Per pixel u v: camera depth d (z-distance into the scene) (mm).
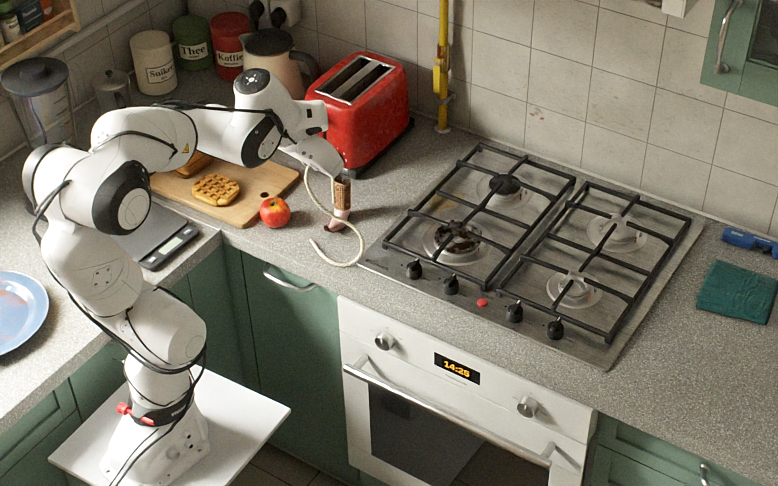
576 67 2494
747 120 2332
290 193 2602
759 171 2387
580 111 2558
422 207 2550
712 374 2170
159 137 1820
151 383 2056
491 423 2365
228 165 2659
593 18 2396
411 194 2595
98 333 2268
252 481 3088
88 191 1719
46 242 1773
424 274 2382
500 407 2315
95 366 2362
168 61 2873
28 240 2486
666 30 2315
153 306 1964
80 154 1768
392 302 2328
